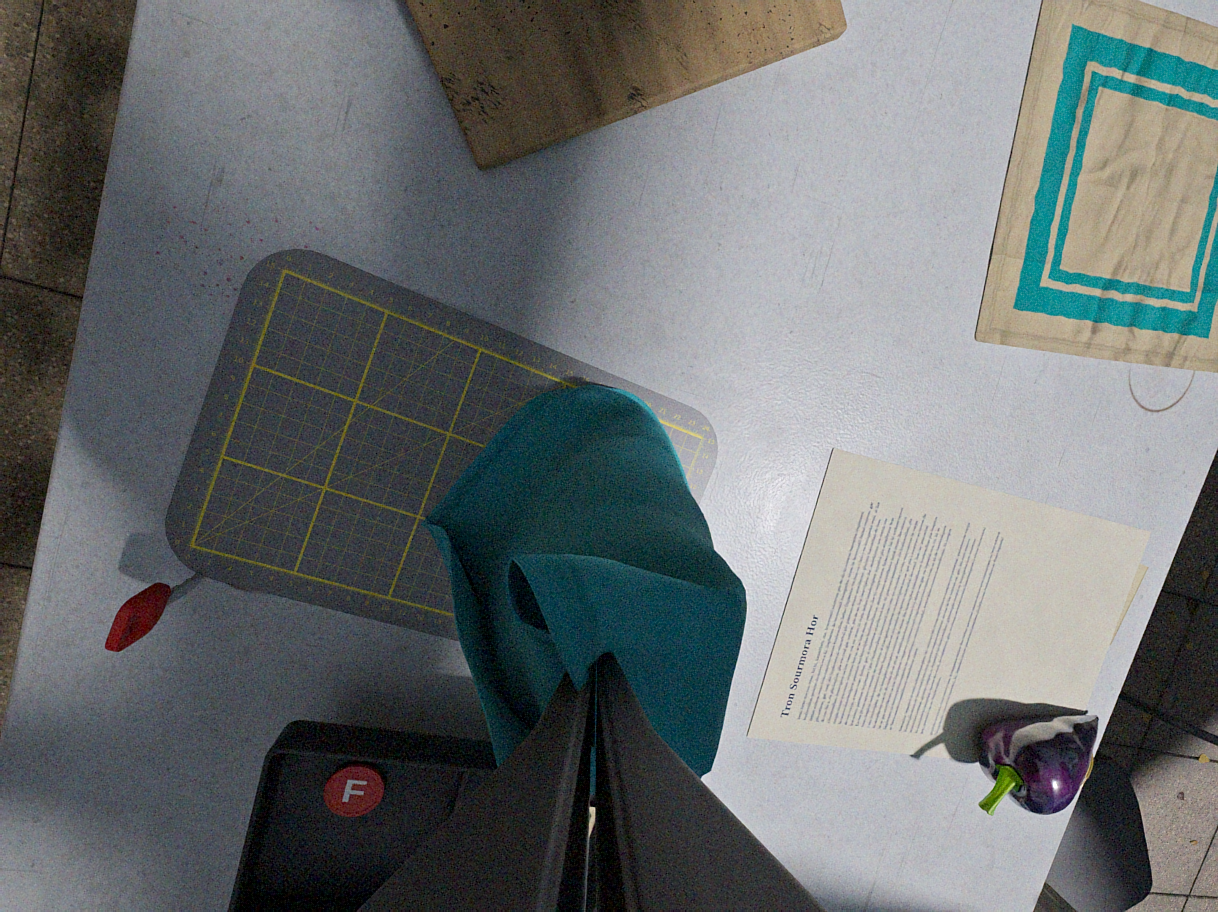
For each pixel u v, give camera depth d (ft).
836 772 1.170
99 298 0.752
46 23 2.527
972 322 1.065
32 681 0.809
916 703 1.185
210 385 0.789
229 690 0.872
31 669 0.806
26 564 2.850
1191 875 5.448
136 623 0.692
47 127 2.587
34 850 0.847
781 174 0.934
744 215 0.931
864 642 1.128
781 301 0.971
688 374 0.955
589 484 0.573
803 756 1.144
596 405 0.831
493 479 0.889
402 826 0.824
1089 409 1.163
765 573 1.053
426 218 0.825
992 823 1.298
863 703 1.153
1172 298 1.157
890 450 1.071
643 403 0.930
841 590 1.095
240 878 0.724
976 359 1.080
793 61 0.908
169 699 0.854
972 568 1.159
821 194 0.956
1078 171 1.059
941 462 1.102
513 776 0.173
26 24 2.512
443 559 0.896
